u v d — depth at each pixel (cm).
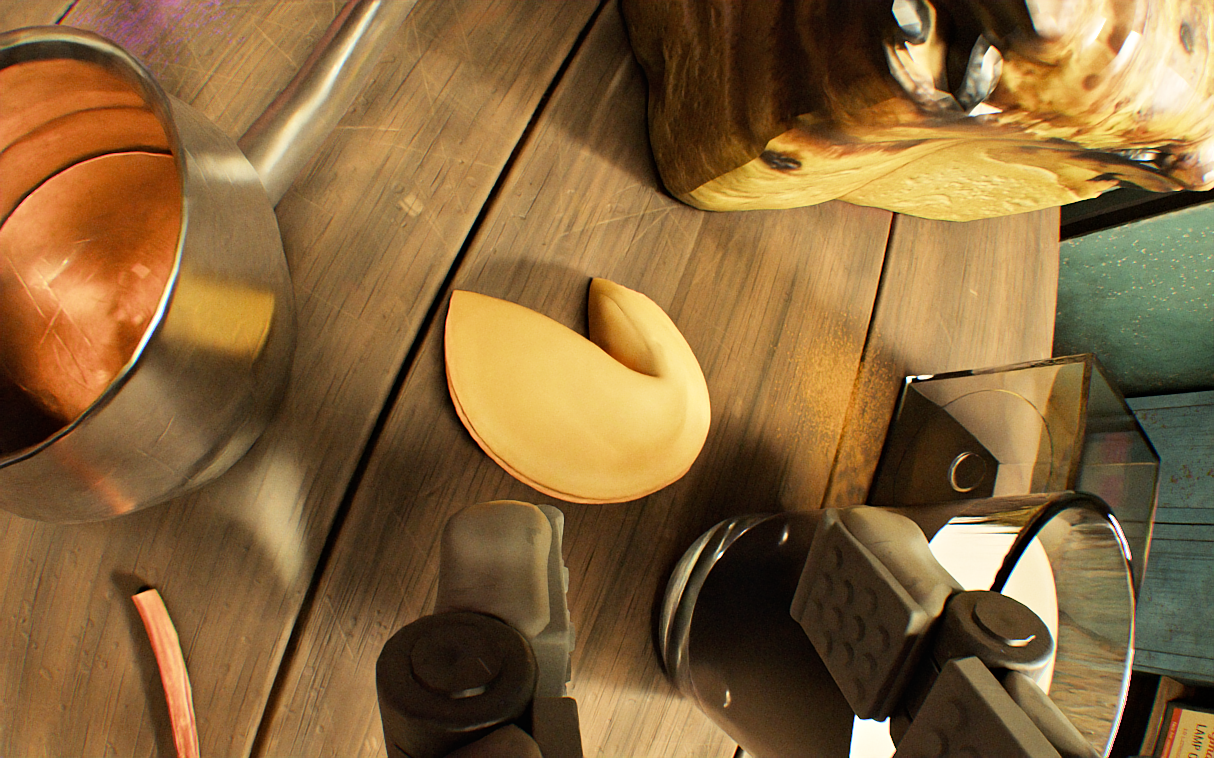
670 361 13.7
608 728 15.9
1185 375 129.0
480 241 15.5
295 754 12.4
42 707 9.8
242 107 13.0
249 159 10.4
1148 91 9.1
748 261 19.2
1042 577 11.8
